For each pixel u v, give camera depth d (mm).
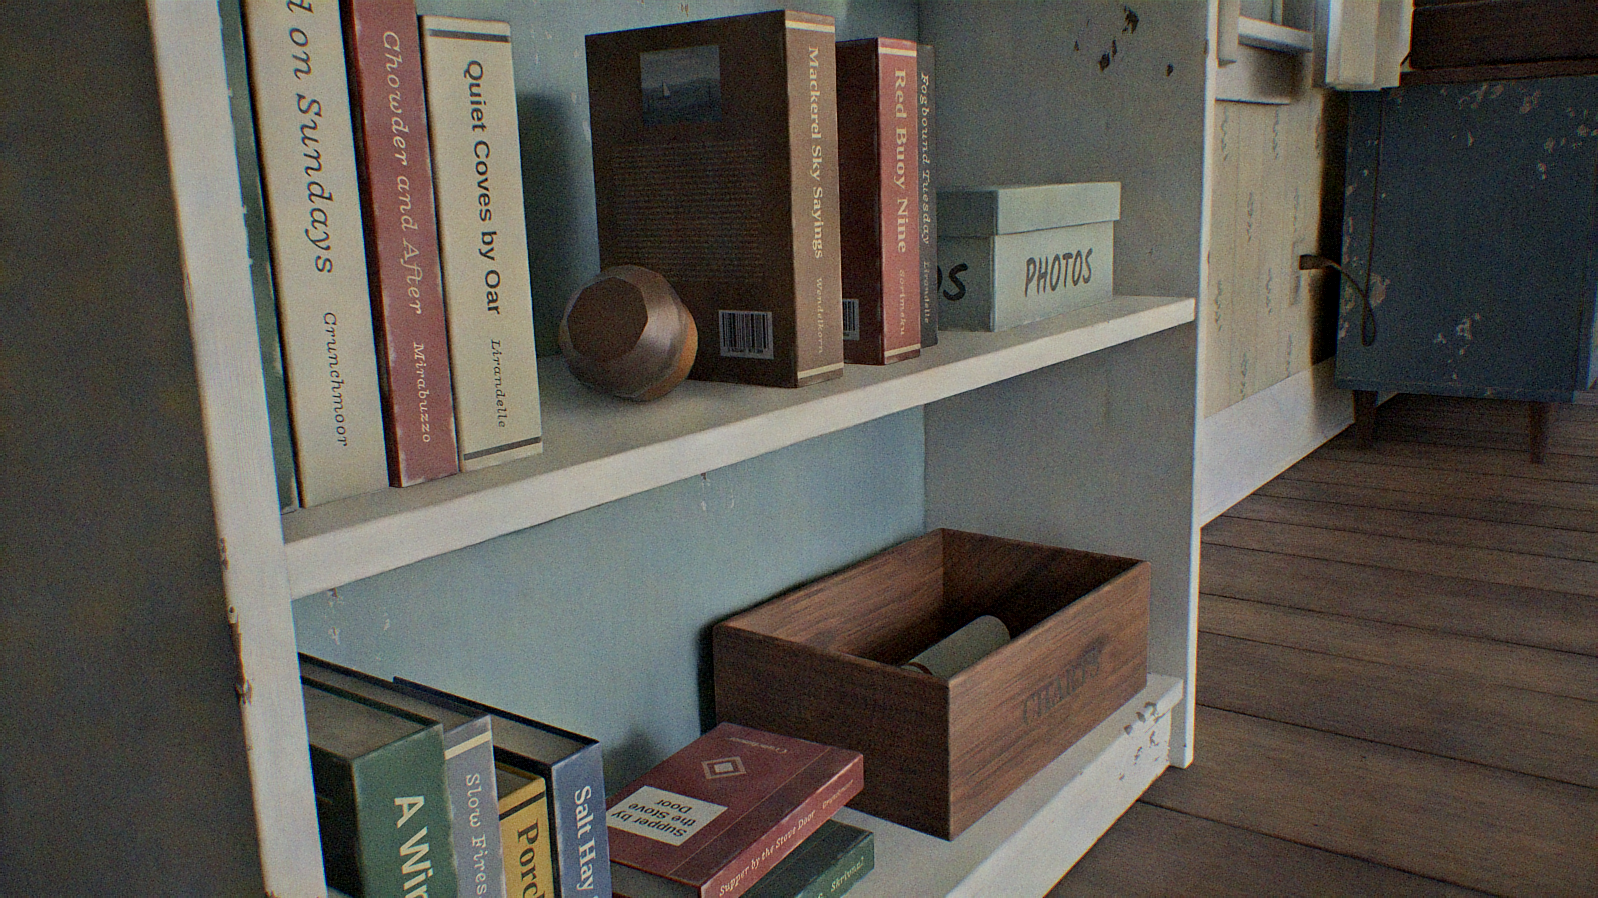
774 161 684
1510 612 1586
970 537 1246
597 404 677
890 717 922
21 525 490
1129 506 1185
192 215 386
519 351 540
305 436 468
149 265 397
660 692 1011
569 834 600
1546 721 1279
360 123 473
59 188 422
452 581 833
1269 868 1030
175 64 378
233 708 419
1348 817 1106
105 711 477
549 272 874
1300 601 1651
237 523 408
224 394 400
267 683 422
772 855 774
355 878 504
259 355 408
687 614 1028
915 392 746
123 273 408
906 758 920
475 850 550
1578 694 1340
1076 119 1145
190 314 390
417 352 500
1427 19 2325
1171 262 1118
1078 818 1041
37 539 483
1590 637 1495
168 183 382
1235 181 2041
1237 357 2136
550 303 878
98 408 435
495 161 520
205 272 391
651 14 929
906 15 1201
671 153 725
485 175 517
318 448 473
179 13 377
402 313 492
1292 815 1113
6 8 420
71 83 404
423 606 816
